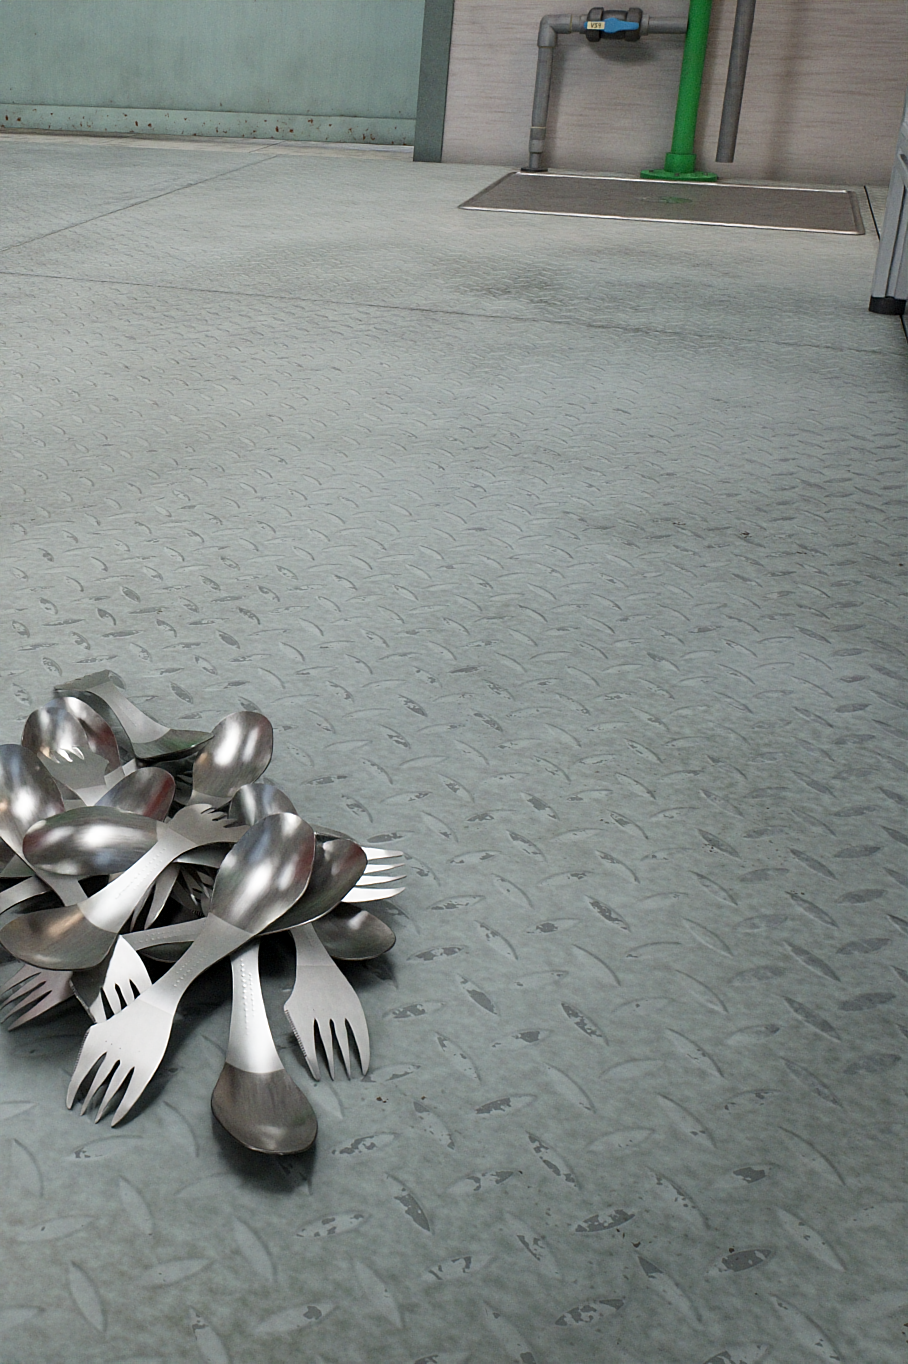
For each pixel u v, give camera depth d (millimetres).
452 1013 613
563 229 2491
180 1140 547
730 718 855
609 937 661
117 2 3784
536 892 694
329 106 3632
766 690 888
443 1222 510
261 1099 565
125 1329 470
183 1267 493
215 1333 468
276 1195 522
